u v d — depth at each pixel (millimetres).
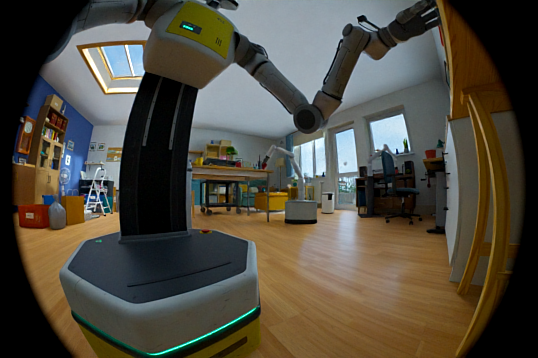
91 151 2753
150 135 374
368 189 2474
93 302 83
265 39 1588
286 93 482
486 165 152
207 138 4929
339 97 394
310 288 576
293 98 477
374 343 215
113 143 3222
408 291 375
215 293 194
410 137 2246
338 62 331
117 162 3338
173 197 442
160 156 406
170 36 221
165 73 343
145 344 92
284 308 451
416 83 1725
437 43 659
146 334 98
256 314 247
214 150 5027
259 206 3567
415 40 888
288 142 5250
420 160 1991
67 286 74
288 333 325
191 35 260
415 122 1984
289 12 1096
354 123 3301
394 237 1093
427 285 352
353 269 694
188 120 475
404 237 1033
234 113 3967
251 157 5742
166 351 109
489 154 111
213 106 3495
